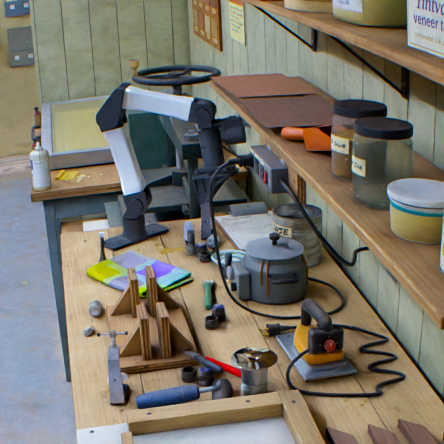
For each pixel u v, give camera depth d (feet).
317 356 5.537
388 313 6.367
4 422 10.761
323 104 6.148
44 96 13.556
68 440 10.360
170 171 9.378
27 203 17.888
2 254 15.490
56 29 12.899
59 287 10.690
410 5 3.183
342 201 4.409
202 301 6.639
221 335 6.162
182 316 6.312
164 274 7.009
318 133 5.074
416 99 5.087
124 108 7.009
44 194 9.856
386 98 5.588
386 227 4.077
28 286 14.182
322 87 6.957
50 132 11.480
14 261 15.156
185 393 5.304
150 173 9.353
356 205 4.352
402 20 3.814
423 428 4.978
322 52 6.755
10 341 12.569
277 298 6.481
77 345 6.150
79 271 7.261
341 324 6.176
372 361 5.769
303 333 5.765
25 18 17.795
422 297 3.430
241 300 6.624
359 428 5.120
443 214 3.516
